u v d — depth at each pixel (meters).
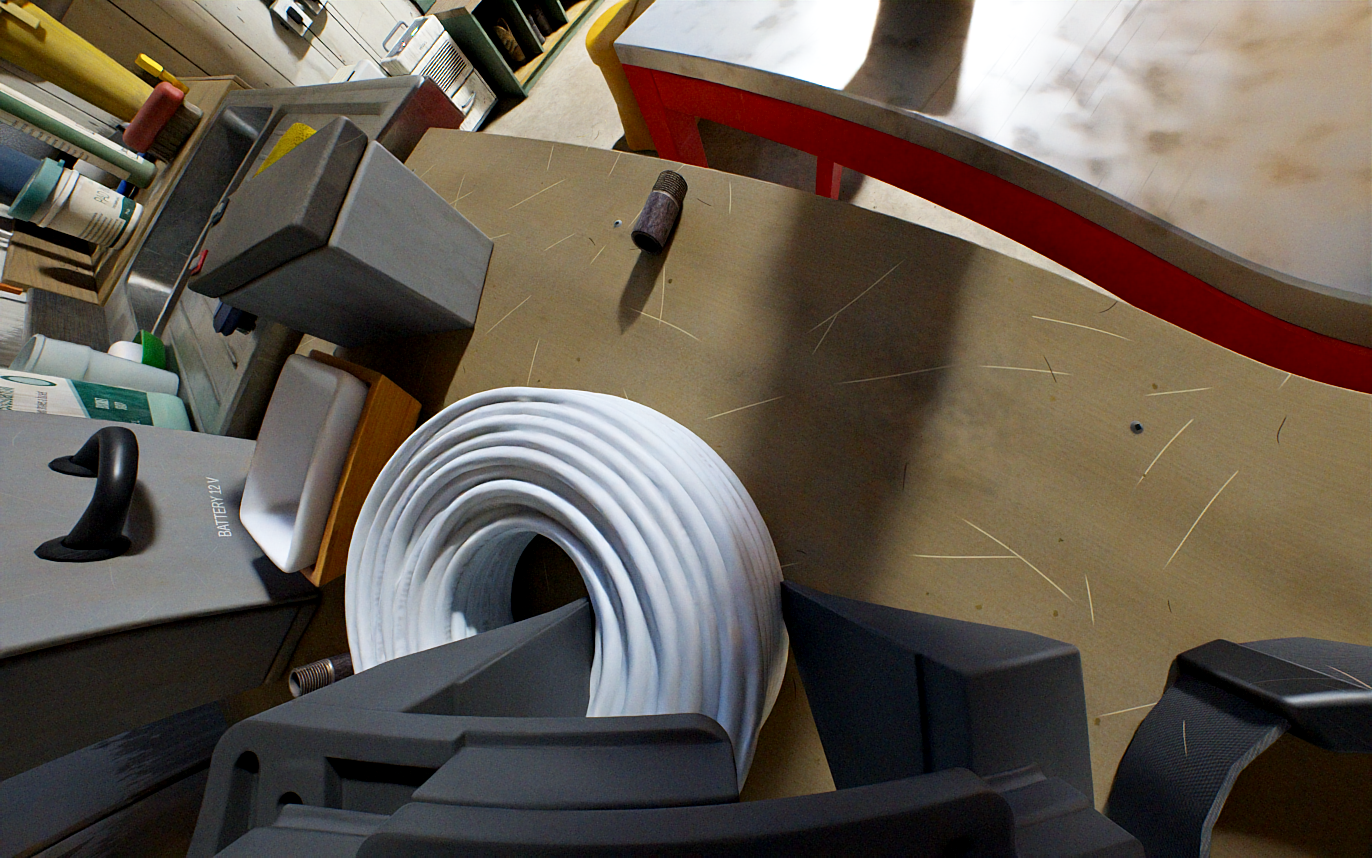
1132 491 0.102
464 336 0.201
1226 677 0.075
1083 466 0.108
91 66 0.758
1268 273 0.102
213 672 0.161
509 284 0.198
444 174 0.245
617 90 1.116
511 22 1.496
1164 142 0.119
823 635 0.078
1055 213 0.147
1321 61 0.108
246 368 0.255
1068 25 0.138
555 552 0.159
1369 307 0.094
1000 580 0.110
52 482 0.136
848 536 0.127
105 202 0.553
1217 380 0.098
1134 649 0.094
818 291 0.146
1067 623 0.102
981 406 0.121
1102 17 0.134
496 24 1.540
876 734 0.055
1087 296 0.116
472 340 0.199
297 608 0.189
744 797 0.120
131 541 0.140
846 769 0.065
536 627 0.070
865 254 0.143
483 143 0.237
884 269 0.140
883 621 0.062
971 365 0.125
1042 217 0.153
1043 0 0.144
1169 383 0.103
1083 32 0.136
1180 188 0.115
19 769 0.123
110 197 0.559
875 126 0.172
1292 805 0.077
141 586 0.131
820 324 0.143
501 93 1.737
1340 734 0.061
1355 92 0.104
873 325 0.137
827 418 0.136
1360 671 0.067
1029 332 0.120
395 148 0.271
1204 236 0.110
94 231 0.555
